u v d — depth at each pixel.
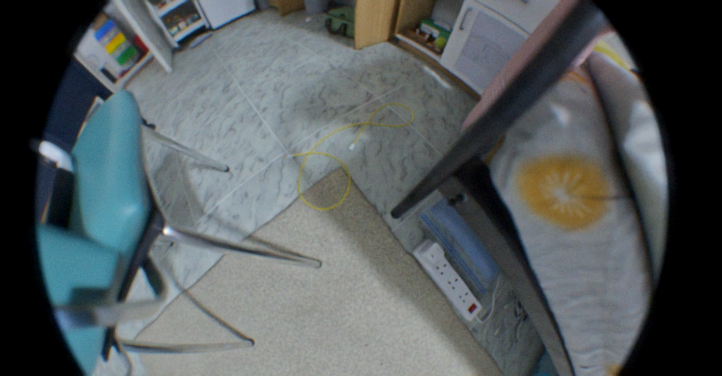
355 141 0.603
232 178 0.570
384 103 0.668
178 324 0.409
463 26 0.460
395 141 0.615
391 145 0.610
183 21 0.749
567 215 0.121
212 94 0.706
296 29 0.888
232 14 0.946
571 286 0.134
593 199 0.086
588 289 0.109
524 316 0.427
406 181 0.573
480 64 0.532
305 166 0.583
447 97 0.698
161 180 0.569
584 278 0.114
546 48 0.062
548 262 0.162
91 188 0.071
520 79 0.092
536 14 0.217
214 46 0.891
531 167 0.139
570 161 0.097
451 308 0.455
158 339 0.375
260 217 0.534
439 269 0.465
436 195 0.562
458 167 0.207
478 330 0.437
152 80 0.841
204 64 0.813
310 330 0.441
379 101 0.671
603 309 0.082
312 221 0.527
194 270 0.476
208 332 0.416
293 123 0.634
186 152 0.354
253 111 0.657
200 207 0.539
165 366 0.344
